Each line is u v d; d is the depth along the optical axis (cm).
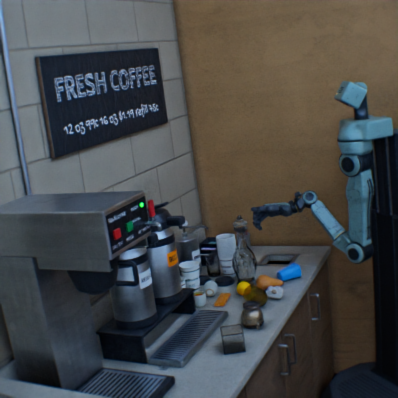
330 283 317.5
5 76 199.2
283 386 239.0
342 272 313.2
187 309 247.8
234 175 325.5
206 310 244.1
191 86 323.3
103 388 188.4
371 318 312.4
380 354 286.9
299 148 307.1
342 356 324.5
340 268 313.2
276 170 315.0
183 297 237.3
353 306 315.1
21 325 182.7
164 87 304.5
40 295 176.2
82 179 238.7
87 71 240.0
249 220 328.2
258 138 314.9
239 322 233.9
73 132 230.6
